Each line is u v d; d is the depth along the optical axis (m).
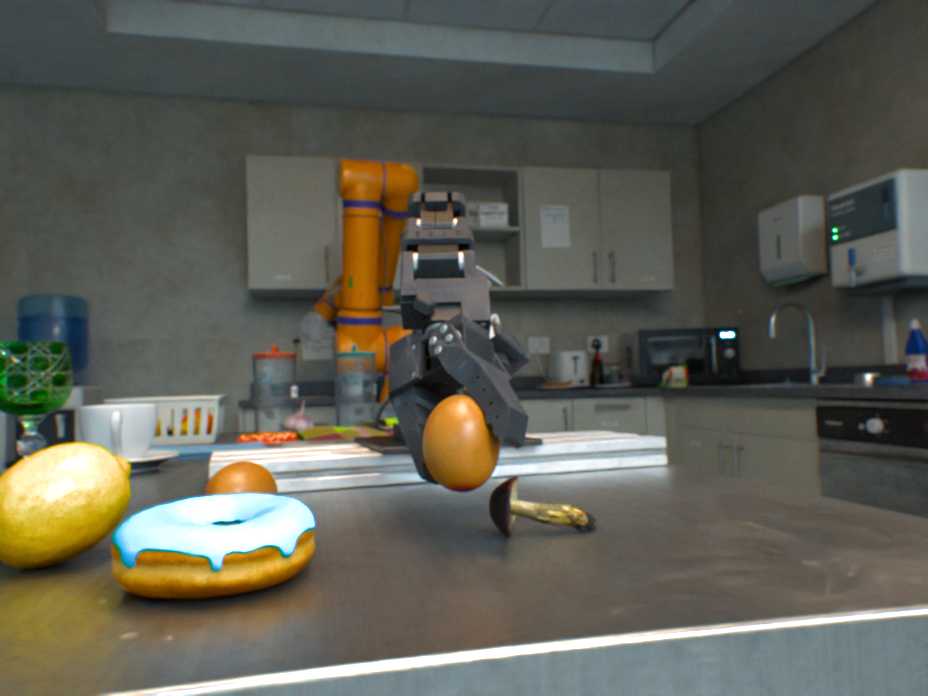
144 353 3.402
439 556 0.381
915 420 1.953
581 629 0.264
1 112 3.332
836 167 3.042
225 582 0.308
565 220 3.552
